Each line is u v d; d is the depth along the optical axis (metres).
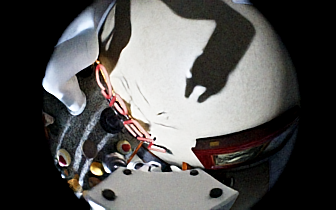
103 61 0.248
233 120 0.181
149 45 0.154
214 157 0.253
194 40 0.117
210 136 0.255
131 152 0.336
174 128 0.304
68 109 0.103
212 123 0.219
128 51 0.181
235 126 0.188
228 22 0.055
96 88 0.254
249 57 0.079
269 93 0.080
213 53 0.118
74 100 0.098
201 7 0.052
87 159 0.123
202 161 0.273
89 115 0.206
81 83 0.175
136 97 0.287
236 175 0.369
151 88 0.234
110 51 0.200
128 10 0.075
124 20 0.105
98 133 0.225
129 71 0.227
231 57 0.104
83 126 0.167
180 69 0.169
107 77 0.123
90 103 0.220
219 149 0.190
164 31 0.121
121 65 0.223
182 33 0.114
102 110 0.272
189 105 0.216
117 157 0.202
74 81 0.075
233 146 0.164
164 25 0.110
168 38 0.131
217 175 0.404
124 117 0.370
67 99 0.061
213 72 0.142
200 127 0.248
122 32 0.139
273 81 0.058
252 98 0.122
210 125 0.227
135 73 0.223
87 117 0.195
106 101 0.299
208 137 0.262
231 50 0.095
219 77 0.142
